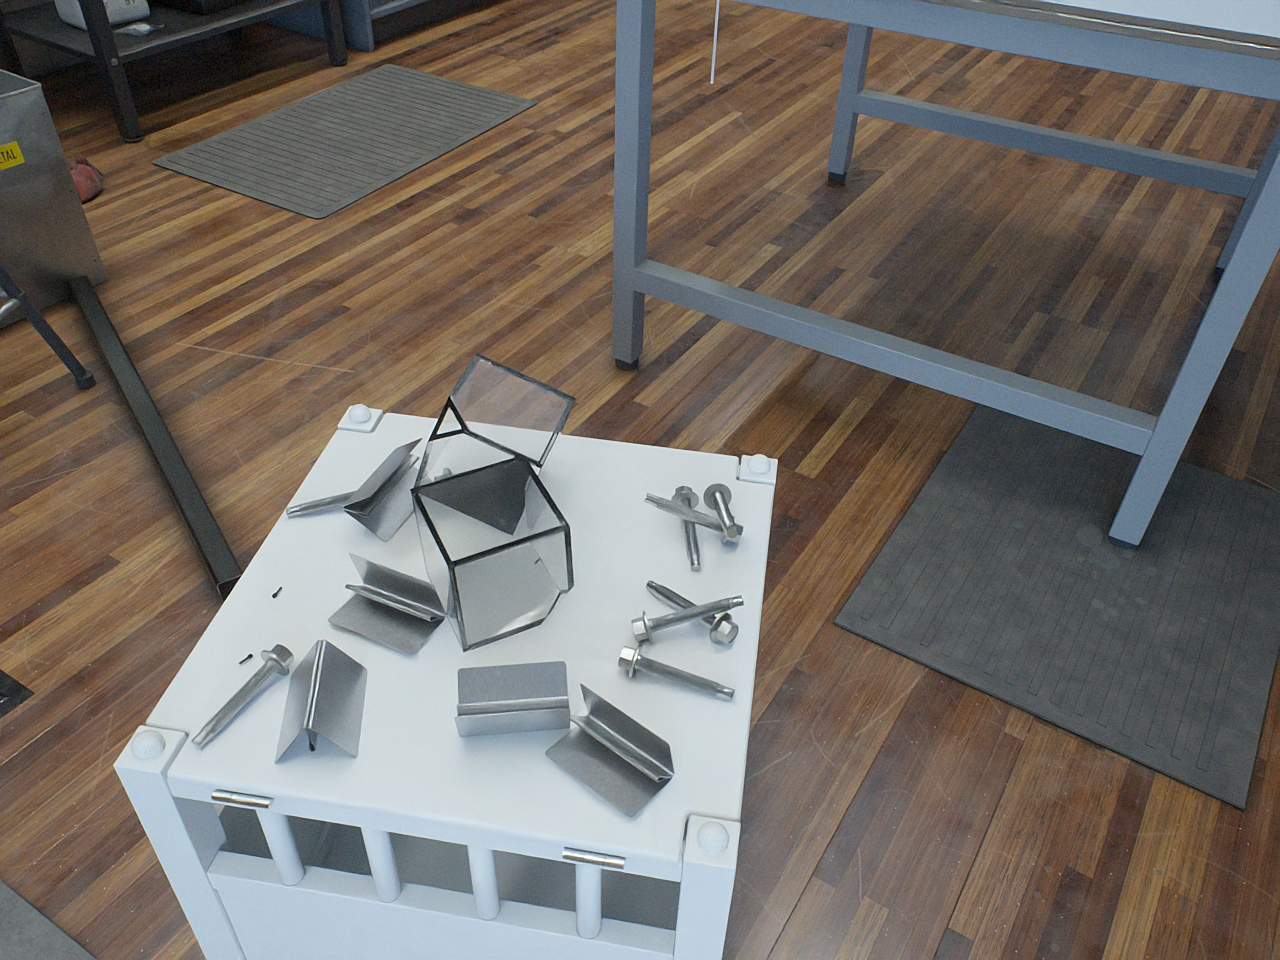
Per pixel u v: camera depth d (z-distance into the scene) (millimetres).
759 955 1140
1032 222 2517
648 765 756
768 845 1240
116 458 1760
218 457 1768
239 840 948
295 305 2149
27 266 2051
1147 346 2103
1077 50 1298
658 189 2617
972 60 3397
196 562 1577
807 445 1832
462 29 3525
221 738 784
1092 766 1337
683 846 736
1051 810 1287
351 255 2317
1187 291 2275
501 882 1128
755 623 883
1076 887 1212
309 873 850
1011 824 1271
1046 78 3279
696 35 3539
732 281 2271
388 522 958
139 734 768
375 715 802
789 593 1556
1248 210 2229
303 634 863
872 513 1698
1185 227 2509
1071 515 1698
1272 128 2987
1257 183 2194
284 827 797
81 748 1324
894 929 1167
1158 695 1421
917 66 3346
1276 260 2389
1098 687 1429
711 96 3113
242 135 2788
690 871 722
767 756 1335
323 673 786
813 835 1251
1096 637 1498
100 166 2626
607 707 763
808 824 1262
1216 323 1386
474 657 848
